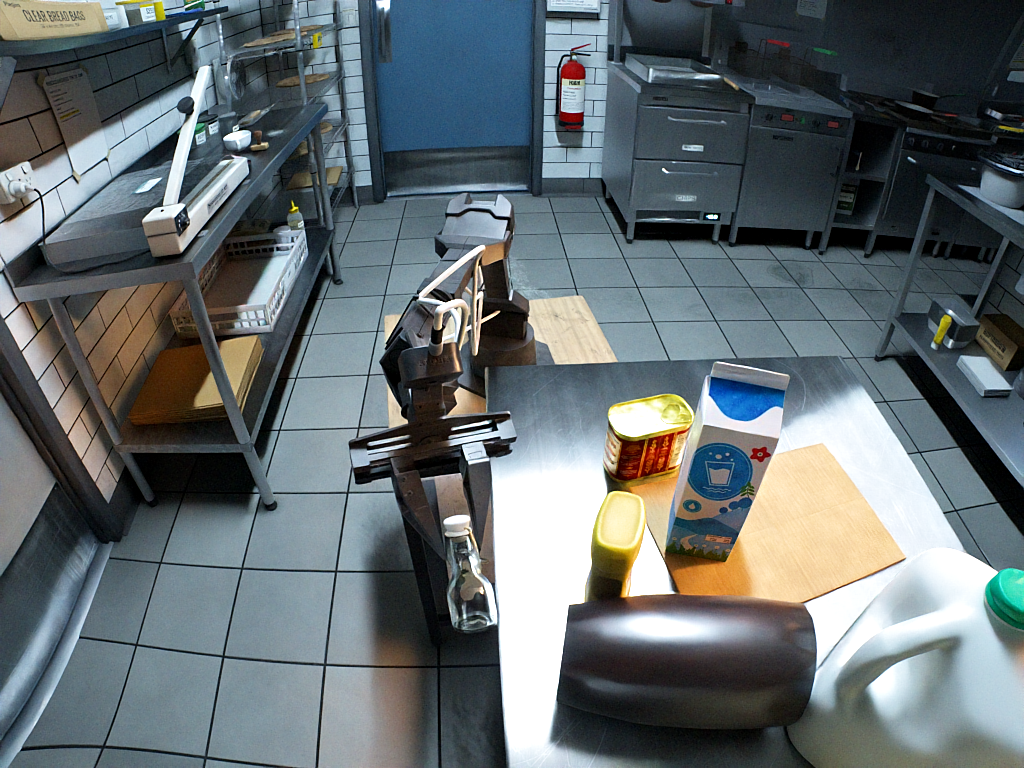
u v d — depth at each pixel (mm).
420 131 3468
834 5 2890
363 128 3349
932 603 356
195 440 1604
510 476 729
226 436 1621
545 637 562
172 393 1693
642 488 708
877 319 2681
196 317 1326
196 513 1762
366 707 1312
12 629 1174
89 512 1538
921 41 3008
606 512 506
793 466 729
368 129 3351
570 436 783
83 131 1411
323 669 1387
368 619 1512
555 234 3283
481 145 3557
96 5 1142
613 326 2581
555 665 538
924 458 1938
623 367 896
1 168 1114
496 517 681
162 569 1580
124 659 1326
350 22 2905
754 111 2651
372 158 3473
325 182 2534
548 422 803
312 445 2019
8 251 1156
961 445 1980
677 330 2562
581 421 805
